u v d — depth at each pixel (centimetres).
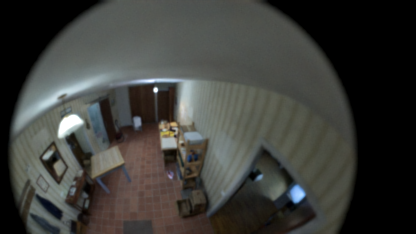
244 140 93.2
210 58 25.2
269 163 364.1
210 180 181.3
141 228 166.7
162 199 231.5
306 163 30.9
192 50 19.7
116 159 216.6
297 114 33.3
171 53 23.2
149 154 360.9
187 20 5.5
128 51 16.0
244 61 18.7
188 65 42.4
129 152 361.6
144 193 238.5
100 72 28.2
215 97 131.4
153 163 326.8
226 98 108.3
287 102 38.4
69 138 191.5
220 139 138.3
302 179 32.8
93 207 173.1
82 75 19.4
